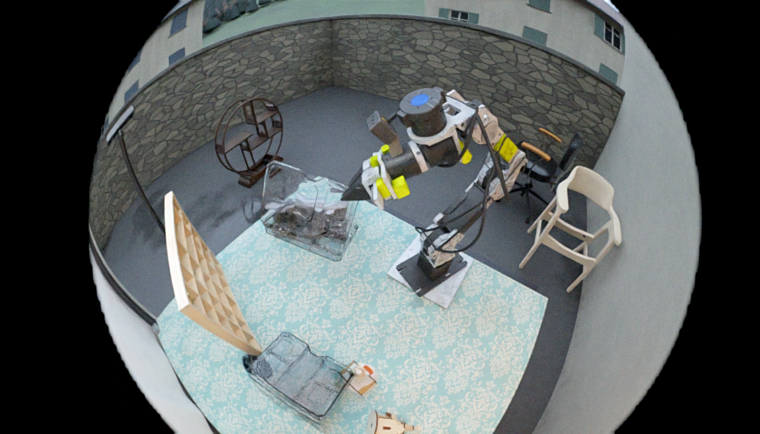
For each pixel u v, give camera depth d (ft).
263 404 1.424
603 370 2.296
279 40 9.579
